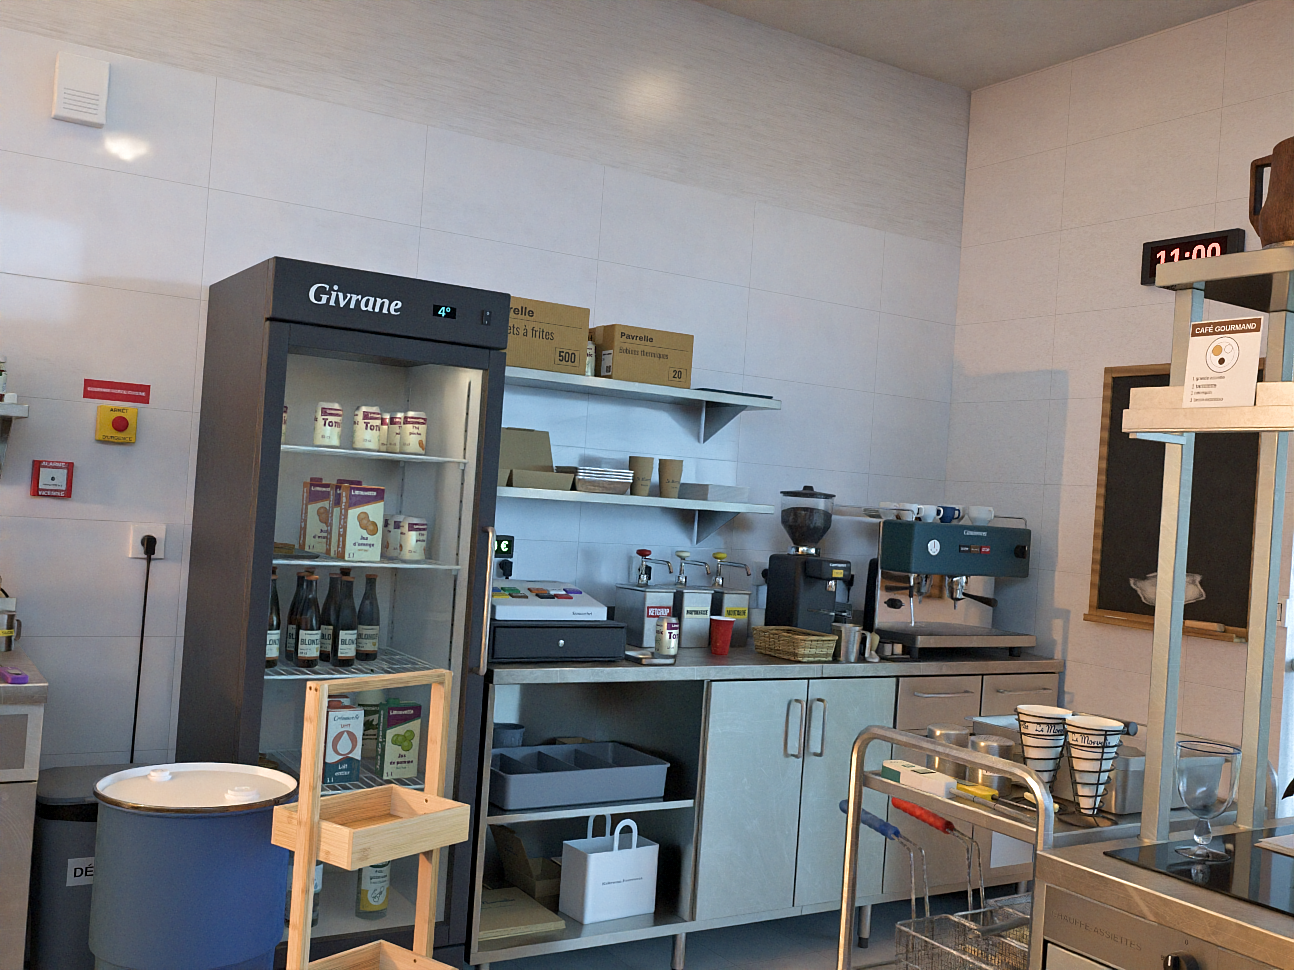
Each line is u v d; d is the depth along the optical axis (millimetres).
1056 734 2003
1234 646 3777
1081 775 1942
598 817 3952
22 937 2531
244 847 2469
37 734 2534
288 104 3455
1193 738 2214
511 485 3628
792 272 4406
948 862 4015
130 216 3248
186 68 3313
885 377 4652
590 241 3972
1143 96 4176
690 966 3657
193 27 3320
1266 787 2127
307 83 3484
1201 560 3872
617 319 4033
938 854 3990
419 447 3222
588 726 3990
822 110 4460
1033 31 4216
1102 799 2023
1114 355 4208
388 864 3175
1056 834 1837
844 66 4508
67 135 3163
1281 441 1979
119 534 3256
